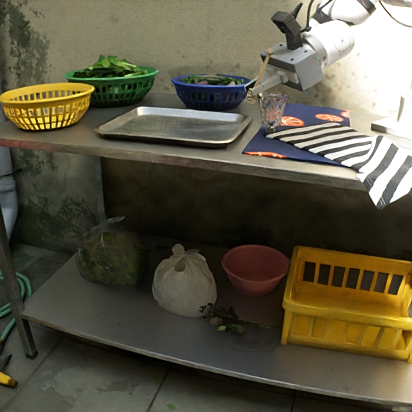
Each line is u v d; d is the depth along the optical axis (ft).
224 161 2.602
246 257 4.723
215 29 4.200
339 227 4.740
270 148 2.814
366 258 4.077
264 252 4.685
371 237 4.672
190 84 3.608
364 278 4.650
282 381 3.309
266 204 4.893
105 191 5.358
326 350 3.630
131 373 4.167
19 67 5.062
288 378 3.338
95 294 4.301
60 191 5.708
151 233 5.550
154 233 5.536
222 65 4.349
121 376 4.122
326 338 3.554
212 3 4.087
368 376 3.325
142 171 5.189
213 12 4.126
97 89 3.760
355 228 4.690
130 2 4.313
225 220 5.142
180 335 3.800
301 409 3.778
